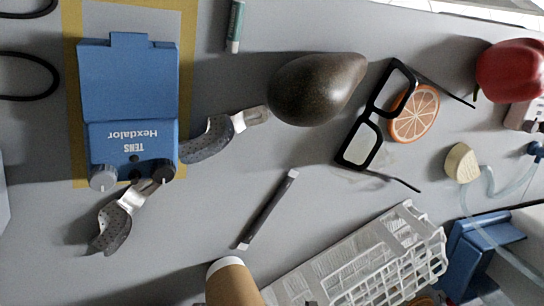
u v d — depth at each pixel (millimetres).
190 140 288
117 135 240
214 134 300
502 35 413
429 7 1505
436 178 473
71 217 276
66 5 220
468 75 416
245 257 377
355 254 458
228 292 315
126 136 243
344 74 267
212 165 313
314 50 311
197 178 312
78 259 293
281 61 301
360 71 295
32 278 282
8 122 232
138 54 225
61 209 270
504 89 371
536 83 354
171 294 353
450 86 410
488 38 405
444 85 404
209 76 279
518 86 360
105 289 317
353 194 412
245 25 275
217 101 290
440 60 385
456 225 525
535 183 610
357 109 361
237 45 269
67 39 227
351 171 394
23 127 237
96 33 233
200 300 374
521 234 539
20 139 239
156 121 251
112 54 219
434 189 482
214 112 293
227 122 298
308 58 266
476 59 410
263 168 339
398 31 343
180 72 267
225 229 349
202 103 285
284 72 260
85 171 266
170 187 303
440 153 454
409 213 440
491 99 393
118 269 314
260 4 273
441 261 447
